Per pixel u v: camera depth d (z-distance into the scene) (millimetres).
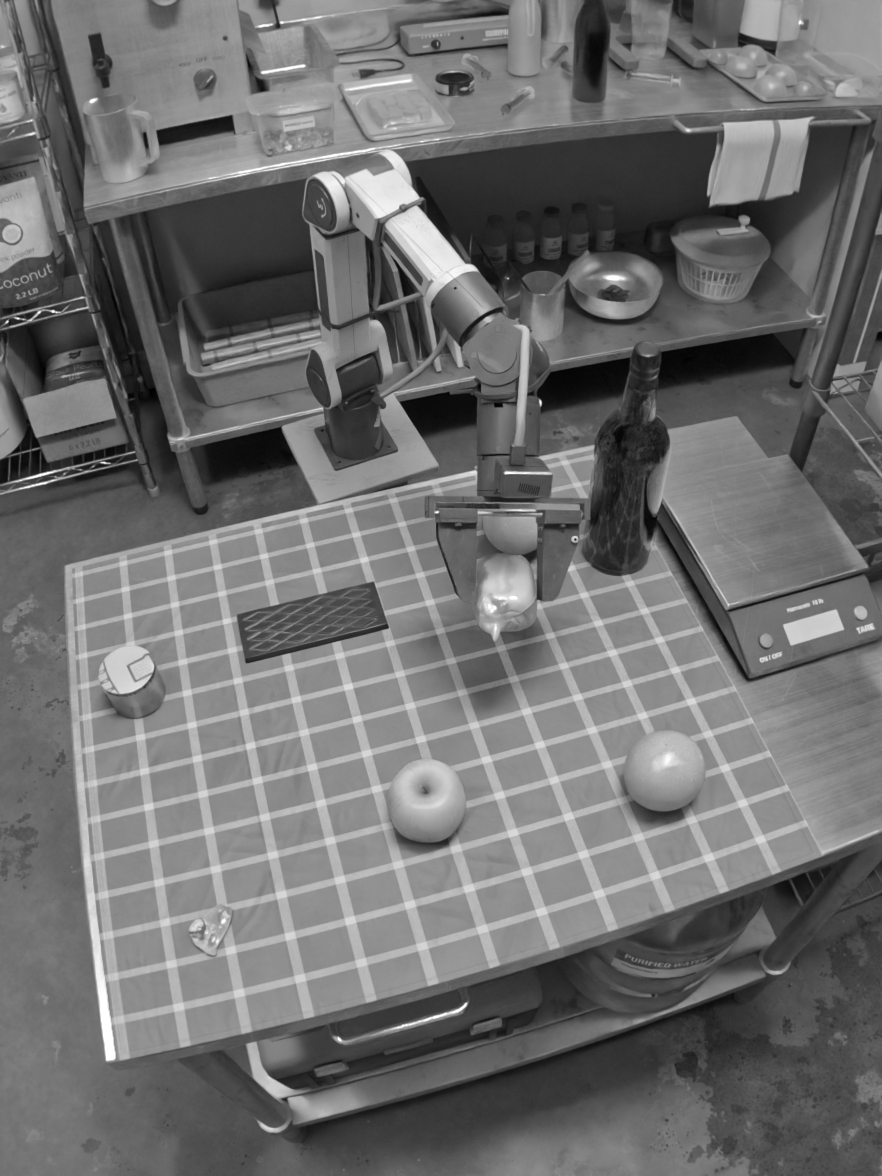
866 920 1652
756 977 1402
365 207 880
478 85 1918
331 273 1025
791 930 1292
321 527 1144
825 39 2100
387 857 876
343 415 1191
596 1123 1452
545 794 914
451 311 855
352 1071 1304
